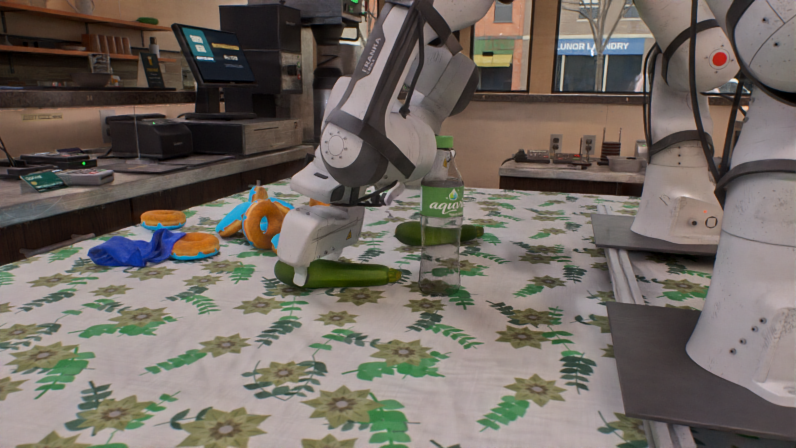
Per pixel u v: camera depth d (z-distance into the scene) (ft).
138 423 1.819
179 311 2.729
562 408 1.935
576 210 5.166
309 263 2.864
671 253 3.821
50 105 5.607
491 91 28.006
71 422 1.820
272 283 3.136
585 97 10.777
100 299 2.870
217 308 2.772
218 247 3.629
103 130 6.647
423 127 2.602
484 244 3.986
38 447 1.692
